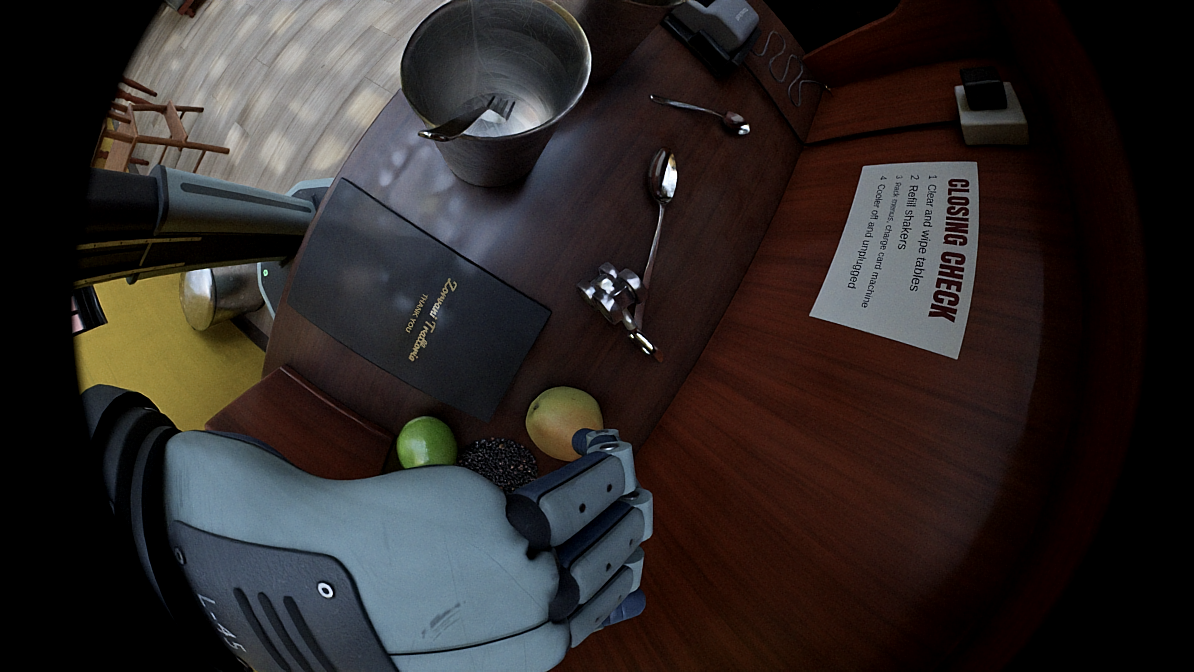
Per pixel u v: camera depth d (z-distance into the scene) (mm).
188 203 127
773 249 338
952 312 134
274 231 414
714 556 193
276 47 449
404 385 235
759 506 194
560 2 144
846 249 248
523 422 284
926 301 157
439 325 228
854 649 63
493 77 193
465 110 213
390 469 235
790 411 223
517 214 252
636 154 283
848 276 234
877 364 177
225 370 427
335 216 177
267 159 606
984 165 120
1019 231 85
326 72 637
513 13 122
